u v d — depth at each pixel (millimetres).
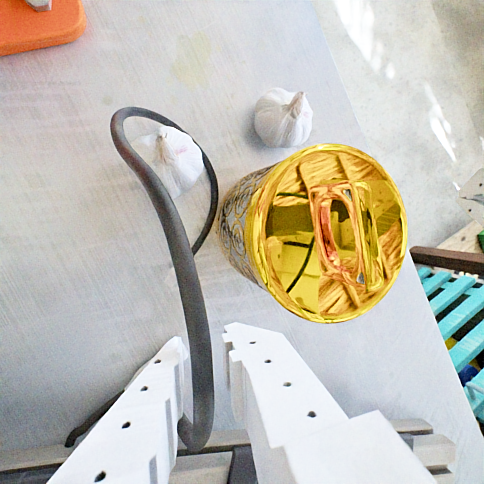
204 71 269
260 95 286
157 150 207
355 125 323
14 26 208
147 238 246
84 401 226
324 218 179
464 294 1067
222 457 229
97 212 234
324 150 181
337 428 50
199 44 268
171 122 236
